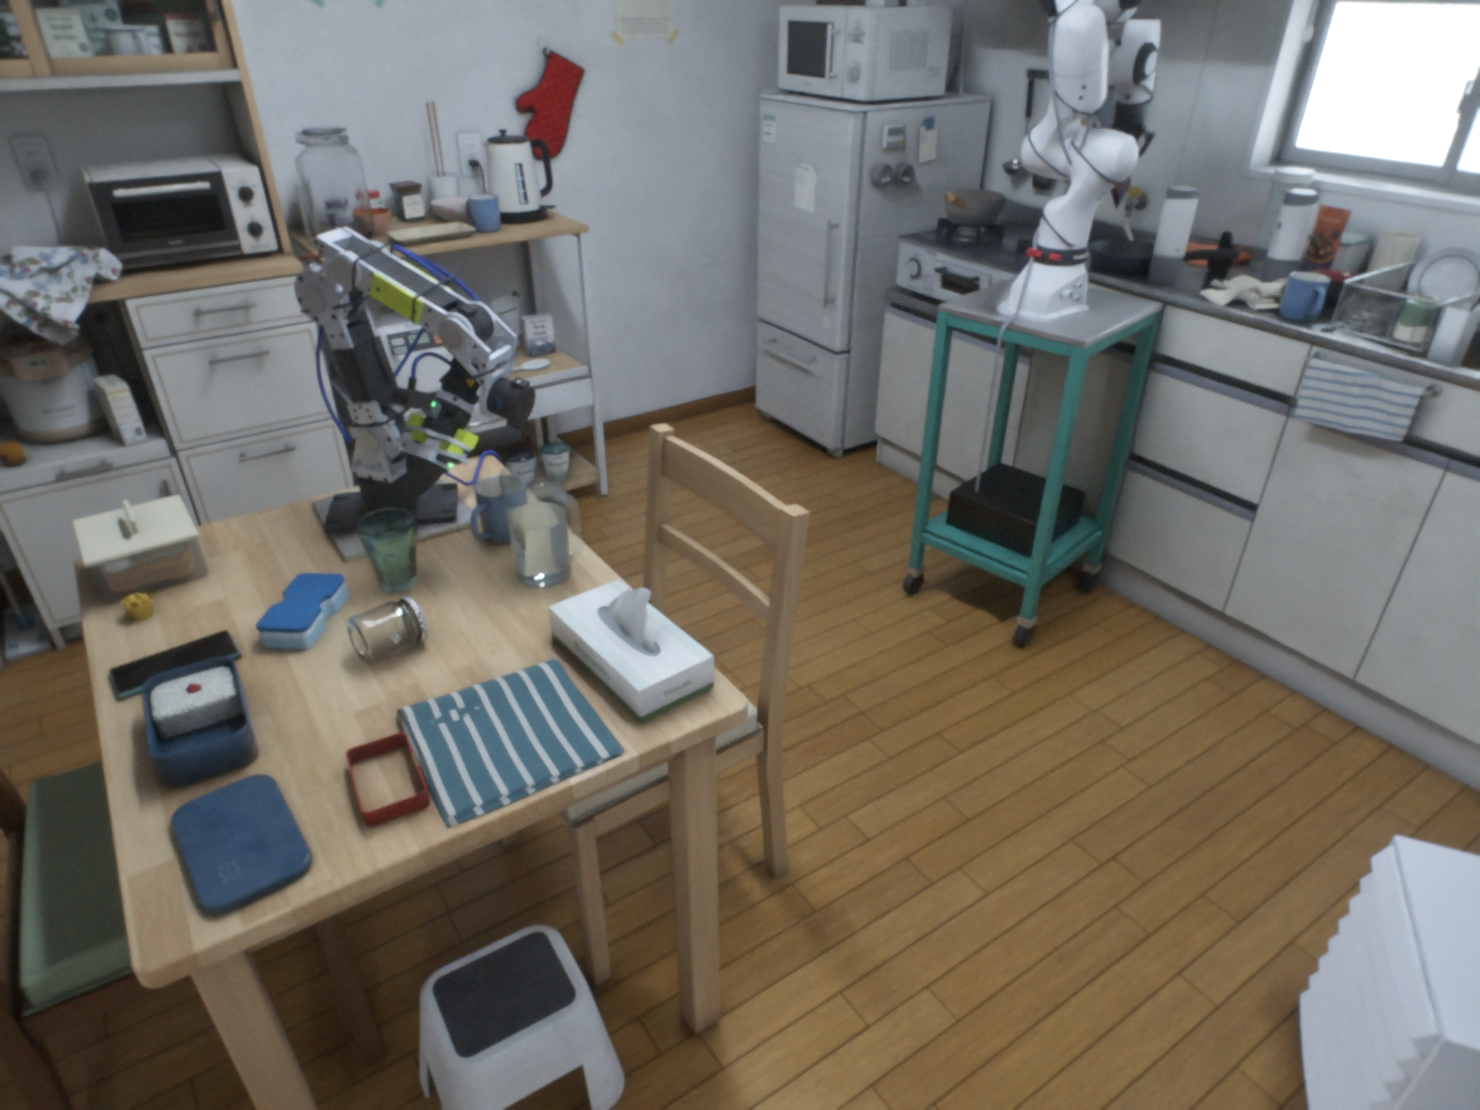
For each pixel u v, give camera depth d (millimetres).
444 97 2750
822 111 2905
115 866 1290
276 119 2541
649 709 1171
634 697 1162
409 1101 1468
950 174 3127
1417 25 2223
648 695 1159
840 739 2168
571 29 2865
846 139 2855
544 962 1427
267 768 1104
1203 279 2380
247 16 2408
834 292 3113
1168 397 2344
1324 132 2451
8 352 2169
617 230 3237
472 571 1471
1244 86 2459
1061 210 2101
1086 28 1851
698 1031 1558
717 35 3132
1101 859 1875
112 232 2182
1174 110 2629
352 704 1201
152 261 2250
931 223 3175
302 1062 1520
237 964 974
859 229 3018
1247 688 2328
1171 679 2357
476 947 1701
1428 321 1908
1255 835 1928
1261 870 1853
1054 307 2160
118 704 1200
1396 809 1990
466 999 1375
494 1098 1325
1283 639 2279
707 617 2579
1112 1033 1566
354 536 1540
